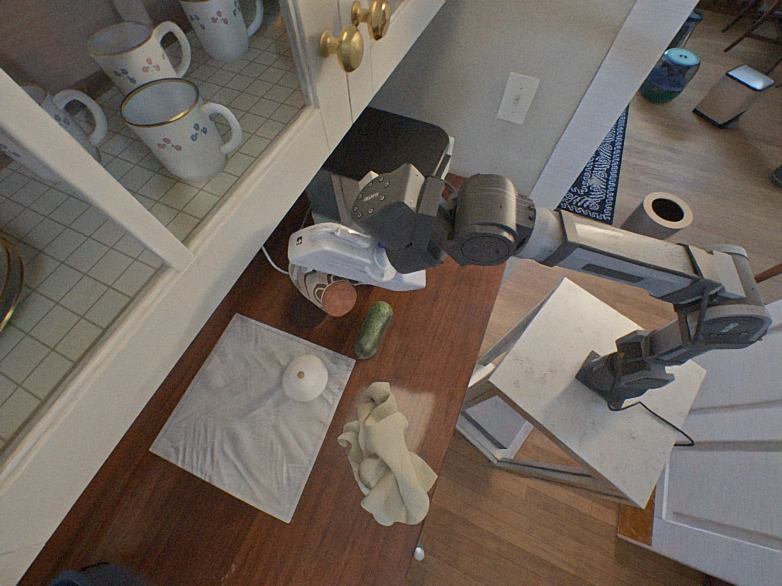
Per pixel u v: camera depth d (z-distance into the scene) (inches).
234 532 23.23
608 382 24.31
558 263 12.13
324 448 25.72
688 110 99.65
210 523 23.49
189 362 28.23
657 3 20.57
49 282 10.32
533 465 39.18
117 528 23.37
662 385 20.70
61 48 13.43
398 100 35.15
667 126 96.21
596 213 80.86
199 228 9.40
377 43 14.07
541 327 28.70
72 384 7.17
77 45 13.88
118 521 23.57
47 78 13.38
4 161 13.02
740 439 38.02
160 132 10.02
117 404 8.24
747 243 76.41
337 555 22.55
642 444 24.26
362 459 25.00
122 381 8.14
